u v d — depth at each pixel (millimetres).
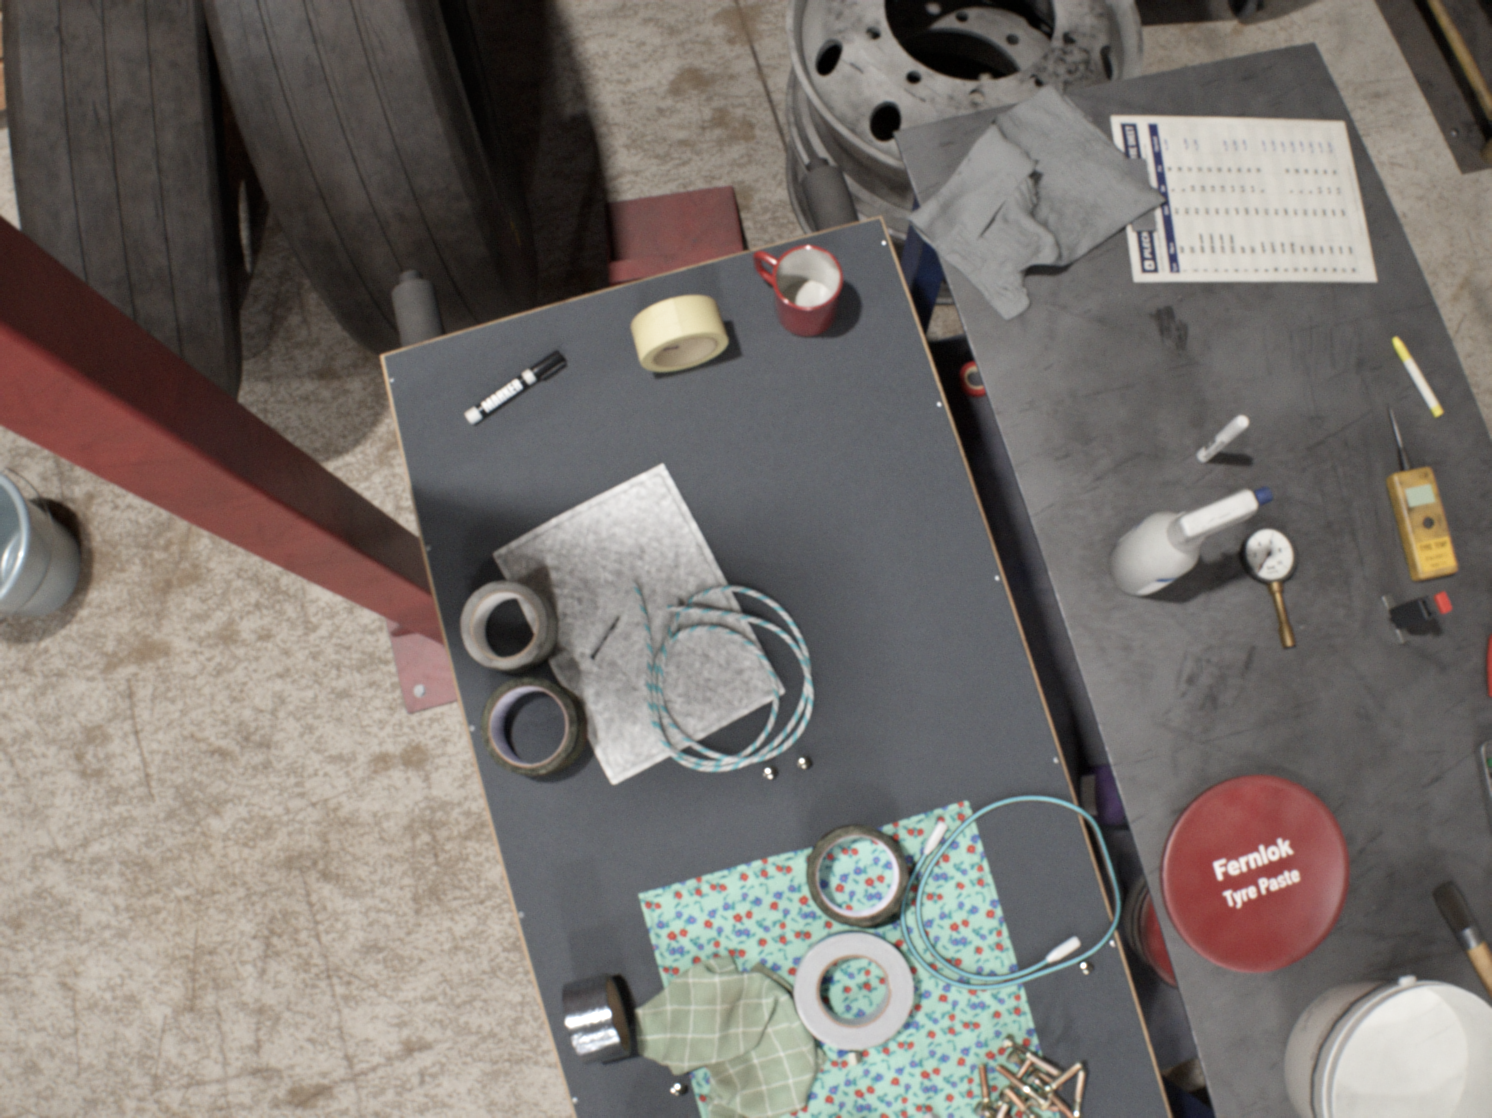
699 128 2495
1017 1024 1355
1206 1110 1560
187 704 2244
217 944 2149
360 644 2271
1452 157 2499
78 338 876
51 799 2201
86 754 2221
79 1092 2080
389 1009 2130
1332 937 1301
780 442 1498
